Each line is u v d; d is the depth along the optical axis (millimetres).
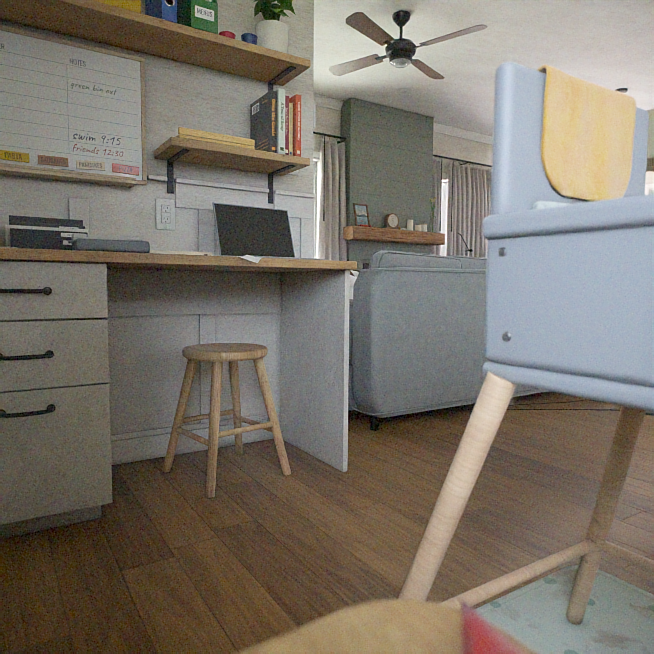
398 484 1767
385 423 2555
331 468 1917
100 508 1493
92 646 962
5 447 1297
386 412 2387
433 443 2234
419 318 2454
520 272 599
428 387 2516
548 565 878
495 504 1609
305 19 2241
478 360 2690
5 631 1001
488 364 646
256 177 2171
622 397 506
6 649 952
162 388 2023
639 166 784
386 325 2351
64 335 1350
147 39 1793
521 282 598
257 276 2171
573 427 2508
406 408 2453
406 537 1393
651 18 3945
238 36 2088
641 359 490
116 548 1322
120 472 1858
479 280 2655
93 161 1822
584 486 1761
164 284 1970
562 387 560
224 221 1997
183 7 1821
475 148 6985
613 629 1020
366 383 2379
